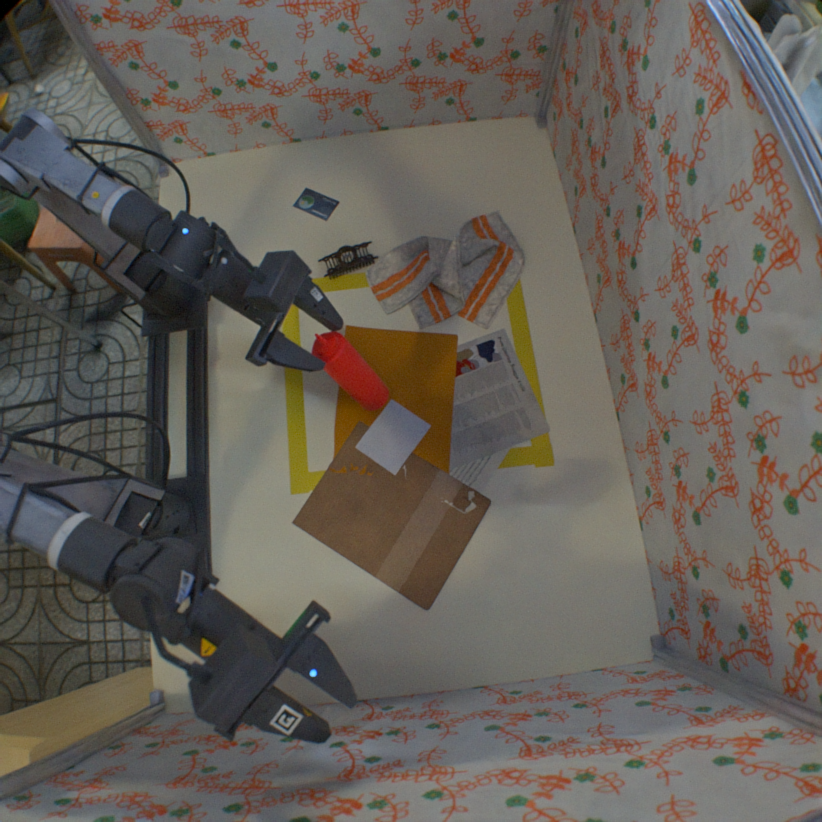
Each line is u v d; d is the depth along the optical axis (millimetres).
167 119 945
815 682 435
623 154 722
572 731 550
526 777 453
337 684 473
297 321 955
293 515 866
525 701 684
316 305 673
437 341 937
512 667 797
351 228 1003
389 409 906
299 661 458
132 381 1786
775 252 443
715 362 572
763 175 439
